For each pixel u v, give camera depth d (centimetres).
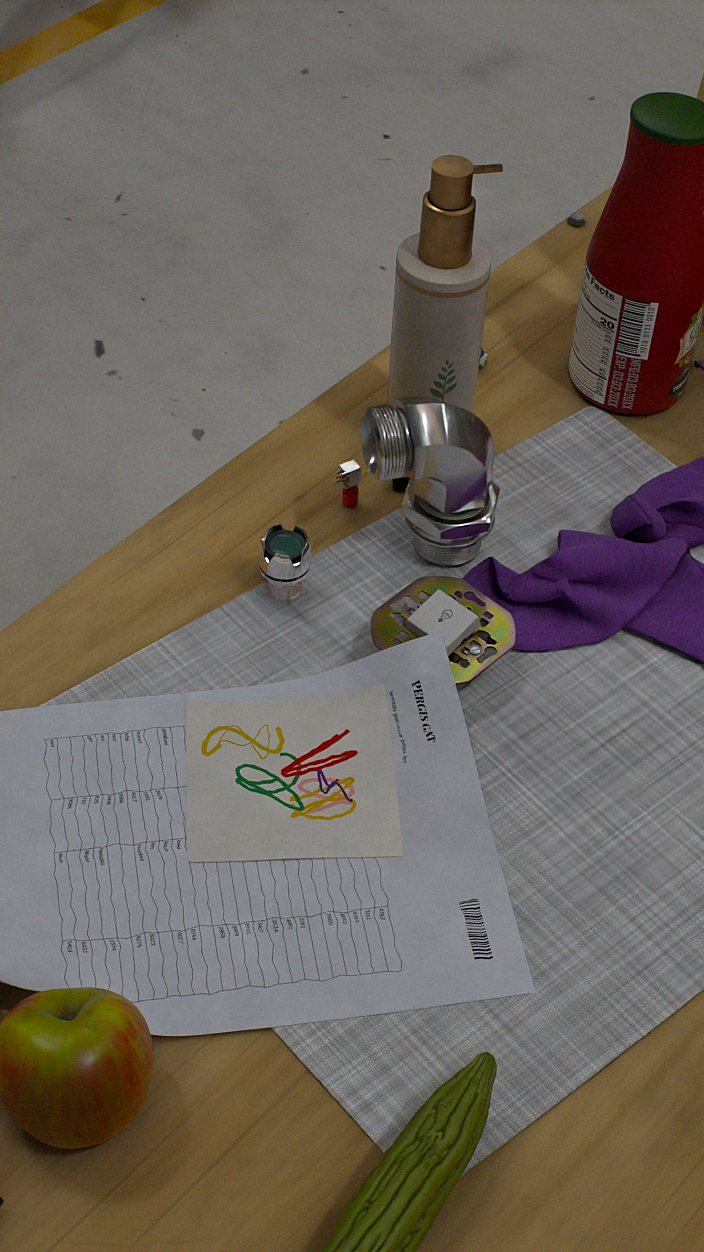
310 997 88.9
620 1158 83.9
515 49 288.5
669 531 111.2
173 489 214.7
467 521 106.0
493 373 122.0
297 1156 83.3
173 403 225.1
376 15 293.9
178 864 93.9
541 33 292.7
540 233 253.4
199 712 100.7
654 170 107.4
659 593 108.2
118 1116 80.1
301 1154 83.4
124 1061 79.8
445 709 99.5
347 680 101.6
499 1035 88.0
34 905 91.6
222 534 110.5
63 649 103.7
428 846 95.4
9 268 242.5
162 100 272.9
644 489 113.1
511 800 97.8
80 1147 81.2
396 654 101.0
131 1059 80.2
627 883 94.5
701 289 113.6
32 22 288.3
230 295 240.3
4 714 100.0
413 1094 85.7
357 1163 83.2
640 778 99.2
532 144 269.1
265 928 91.5
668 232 109.8
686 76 285.9
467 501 105.3
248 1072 86.2
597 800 98.1
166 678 102.4
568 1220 81.7
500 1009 89.0
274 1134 84.0
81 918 91.5
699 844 96.4
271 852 94.6
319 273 244.5
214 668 103.1
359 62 283.1
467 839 95.8
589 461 116.3
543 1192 82.6
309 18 292.2
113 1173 82.2
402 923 92.1
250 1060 86.6
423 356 108.6
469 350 109.0
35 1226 80.2
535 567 106.8
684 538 110.8
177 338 233.7
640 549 107.2
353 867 94.3
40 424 221.4
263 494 113.0
